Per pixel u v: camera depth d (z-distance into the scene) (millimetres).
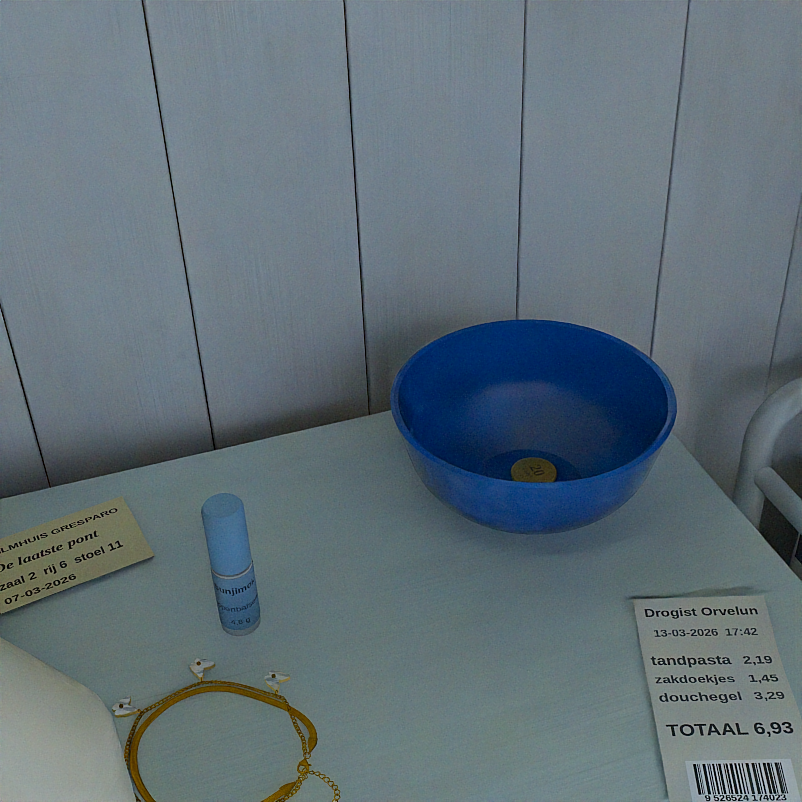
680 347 730
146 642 496
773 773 430
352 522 553
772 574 516
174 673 482
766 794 424
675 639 485
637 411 557
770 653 478
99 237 564
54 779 251
